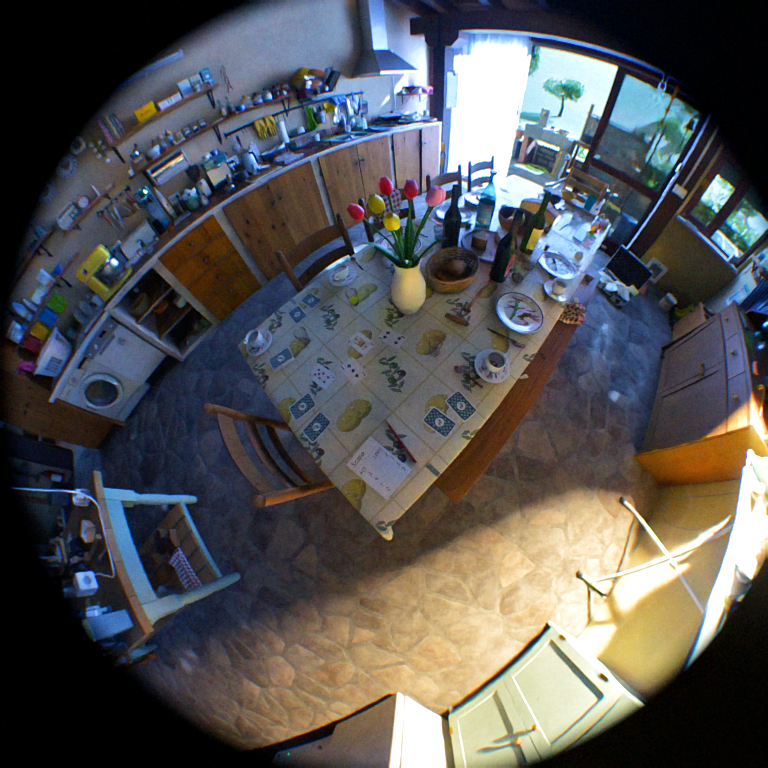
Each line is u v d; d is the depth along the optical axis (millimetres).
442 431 625
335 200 1899
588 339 1570
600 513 1061
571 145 2380
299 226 1840
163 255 1080
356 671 766
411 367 709
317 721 541
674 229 1248
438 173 2520
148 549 875
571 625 777
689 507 710
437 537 1124
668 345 1401
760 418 346
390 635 883
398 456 605
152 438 1423
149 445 1396
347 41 939
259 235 1605
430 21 826
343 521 1184
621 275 1715
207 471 1313
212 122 901
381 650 837
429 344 738
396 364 716
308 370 726
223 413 591
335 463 605
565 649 561
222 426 554
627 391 1367
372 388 688
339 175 1715
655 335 1557
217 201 1228
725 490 515
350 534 1152
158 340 1427
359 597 992
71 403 902
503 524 1120
